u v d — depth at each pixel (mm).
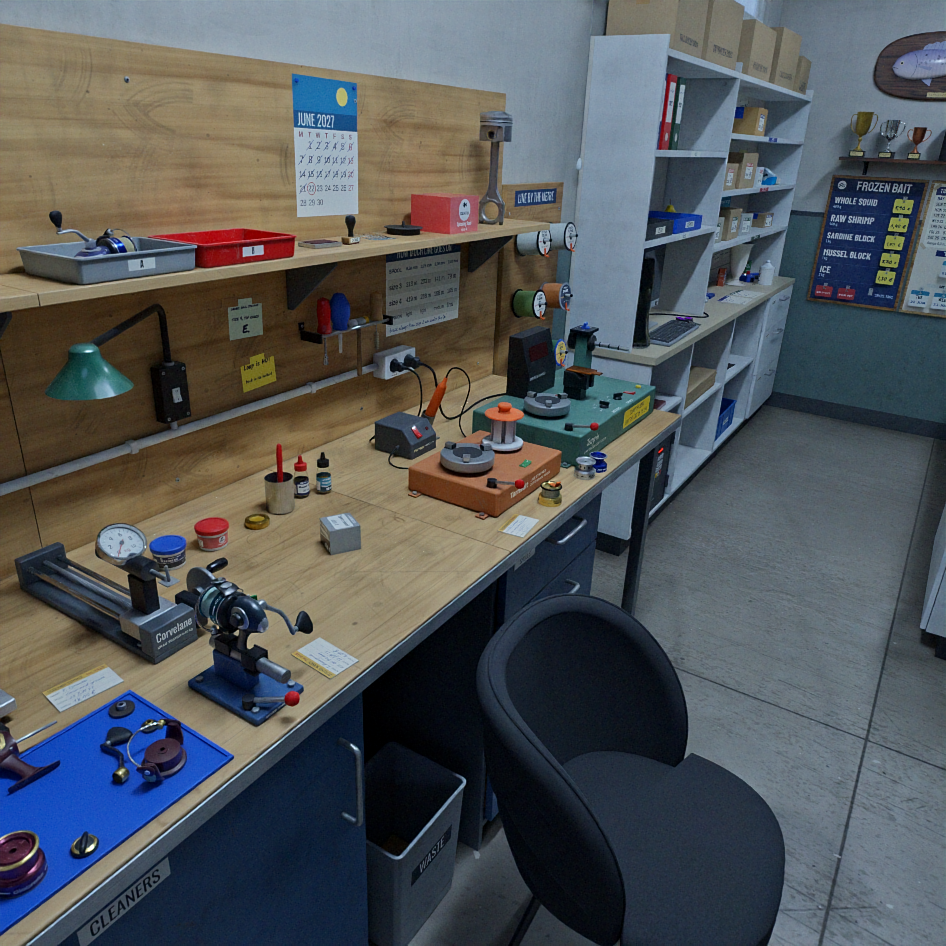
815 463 4445
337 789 1253
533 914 1452
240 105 1532
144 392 1506
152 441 1526
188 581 1248
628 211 2834
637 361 3002
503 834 1983
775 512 3819
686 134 3521
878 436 4917
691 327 3410
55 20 1224
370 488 1767
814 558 3401
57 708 1062
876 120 4558
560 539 1829
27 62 1186
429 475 1714
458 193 2236
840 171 4739
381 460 1922
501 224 2246
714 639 2809
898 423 5009
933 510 3915
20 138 1204
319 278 1691
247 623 1034
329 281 1870
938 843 2011
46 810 903
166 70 1382
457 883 1847
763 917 1298
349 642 1229
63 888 815
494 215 2430
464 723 1805
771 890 1345
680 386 3503
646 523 2496
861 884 1889
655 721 1611
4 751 947
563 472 1898
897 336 4858
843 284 4920
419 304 2205
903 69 4372
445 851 1730
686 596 3071
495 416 1815
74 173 1288
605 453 2026
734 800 1516
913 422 4960
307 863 1230
